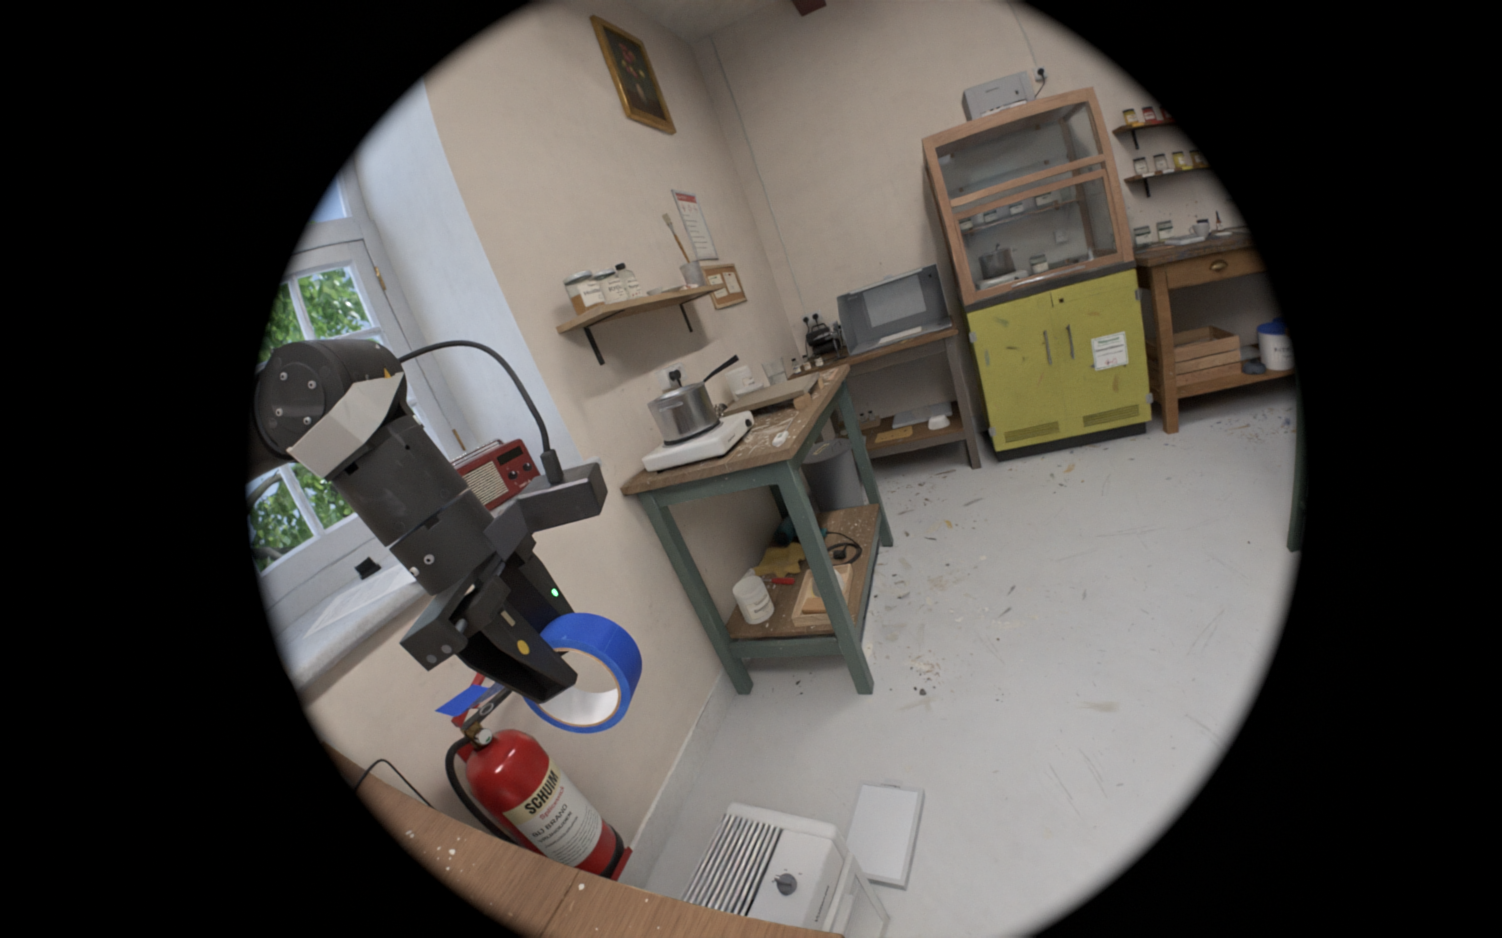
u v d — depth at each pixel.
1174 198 2.141
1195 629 1.176
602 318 1.296
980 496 2.295
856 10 2.205
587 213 1.428
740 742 1.434
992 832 0.939
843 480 2.372
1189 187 2.081
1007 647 1.410
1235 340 1.961
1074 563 1.629
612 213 1.550
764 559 1.944
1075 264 2.008
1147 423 2.329
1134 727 1.017
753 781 1.285
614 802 1.080
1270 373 1.878
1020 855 0.868
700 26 2.332
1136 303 1.968
